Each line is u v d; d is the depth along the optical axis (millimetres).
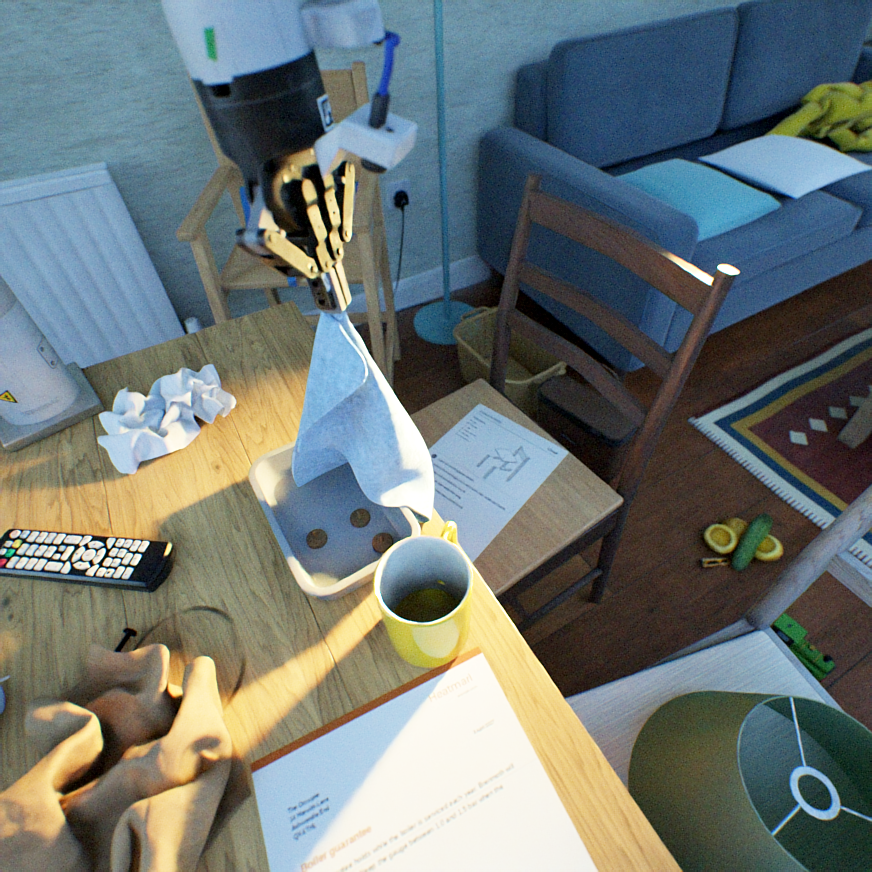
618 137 1836
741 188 1639
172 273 1641
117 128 1361
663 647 1221
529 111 1781
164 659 451
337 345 449
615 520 1001
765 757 688
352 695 472
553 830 402
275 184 343
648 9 1912
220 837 406
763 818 646
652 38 1722
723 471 1557
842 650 1207
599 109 1744
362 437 536
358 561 558
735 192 1612
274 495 620
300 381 758
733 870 523
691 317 1653
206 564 564
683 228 1356
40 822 366
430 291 2176
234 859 397
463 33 1642
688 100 1898
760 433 1641
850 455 1577
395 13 1517
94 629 519
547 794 417
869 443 1606
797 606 1278
